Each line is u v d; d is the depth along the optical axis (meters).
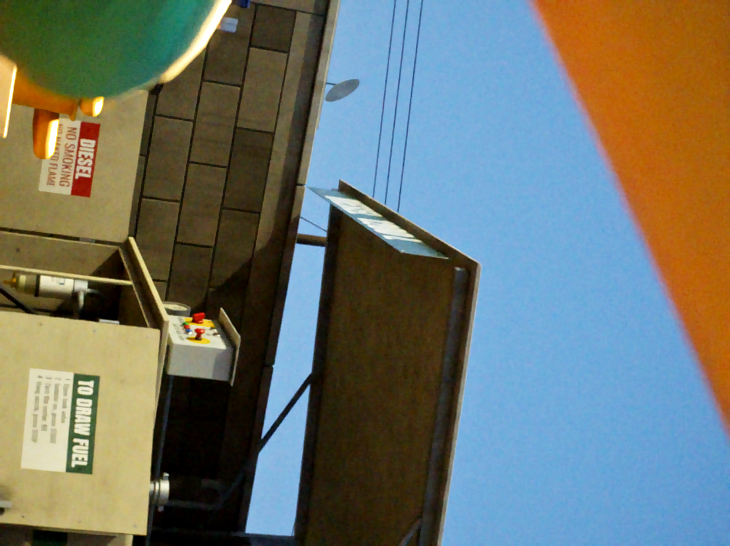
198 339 4.494
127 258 5.326
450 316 4.278
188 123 5.788
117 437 4.036
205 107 5.793
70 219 5.467
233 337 4.561
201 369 4.472
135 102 5.506
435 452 4.383
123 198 5.530
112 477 3.991
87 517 3.925
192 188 5.865
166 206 5.850
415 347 4.762
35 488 3.896
